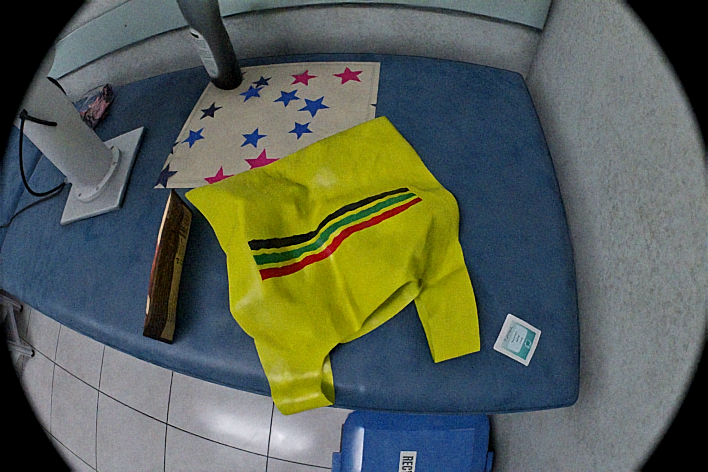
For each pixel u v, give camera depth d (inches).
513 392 11.85
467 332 12.24
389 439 20.73
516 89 19.52
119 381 37.51
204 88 21.16
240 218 13.01
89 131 14.90
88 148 14.98
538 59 19.40
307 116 18.70
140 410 35.77
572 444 11.85
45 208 18.09
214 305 14.19
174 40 21.47
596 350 12.31
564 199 17.46
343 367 12.82
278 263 13.38
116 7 16.15
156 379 37.94
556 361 12.14
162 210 16.61
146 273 15.05
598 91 12.38
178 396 37.00
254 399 37.03
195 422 35.49
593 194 14.03
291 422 35.73
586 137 14.37
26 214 18.14
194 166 17.70
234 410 36.38
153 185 17.45
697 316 5.87
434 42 21.35
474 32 19.67
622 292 10.98
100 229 16.47
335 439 34.68
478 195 15.93
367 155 16.36
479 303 13.62
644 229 9.64
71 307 14.25
